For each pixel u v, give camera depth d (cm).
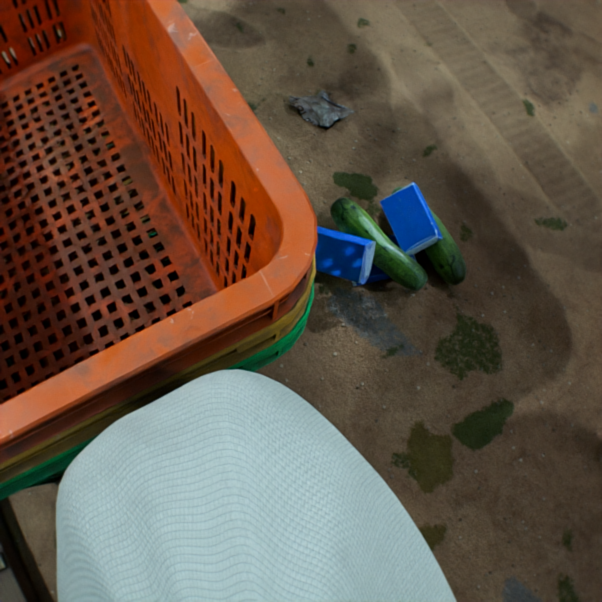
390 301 81.1
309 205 38.1
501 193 86.7
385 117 91.4
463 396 76.6
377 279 81.5
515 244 83.8
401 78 94.2
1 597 64.2
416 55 96.1
